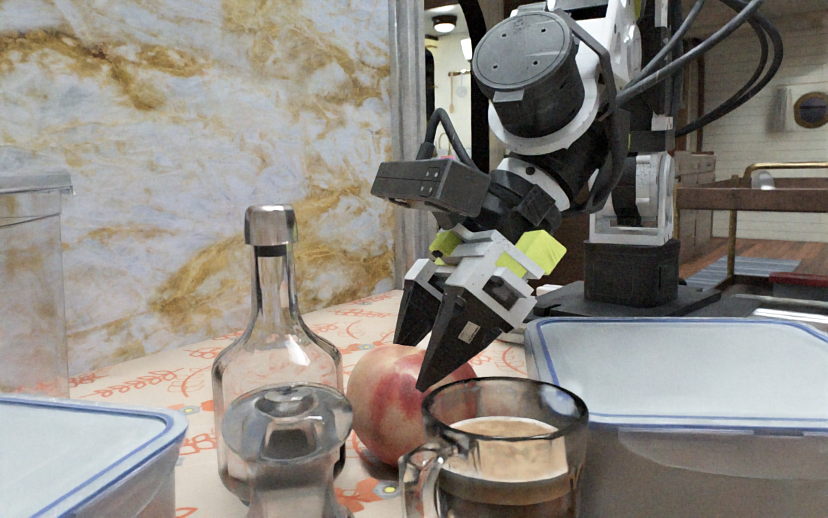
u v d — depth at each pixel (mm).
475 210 371
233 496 400
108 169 653
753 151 6962
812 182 1839
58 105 611
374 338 750
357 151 940
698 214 5531
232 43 758
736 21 409
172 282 719
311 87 861
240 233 787
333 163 903
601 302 702
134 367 662
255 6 780
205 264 751
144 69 676
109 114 650
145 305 696
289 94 832
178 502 394
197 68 725
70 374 638
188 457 455
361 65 934
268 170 814
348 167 927
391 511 378
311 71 859
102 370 654
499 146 3852
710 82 7096
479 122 3743
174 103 705
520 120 378
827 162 1861
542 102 377
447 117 436
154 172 693
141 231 686
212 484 415
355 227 948
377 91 965
